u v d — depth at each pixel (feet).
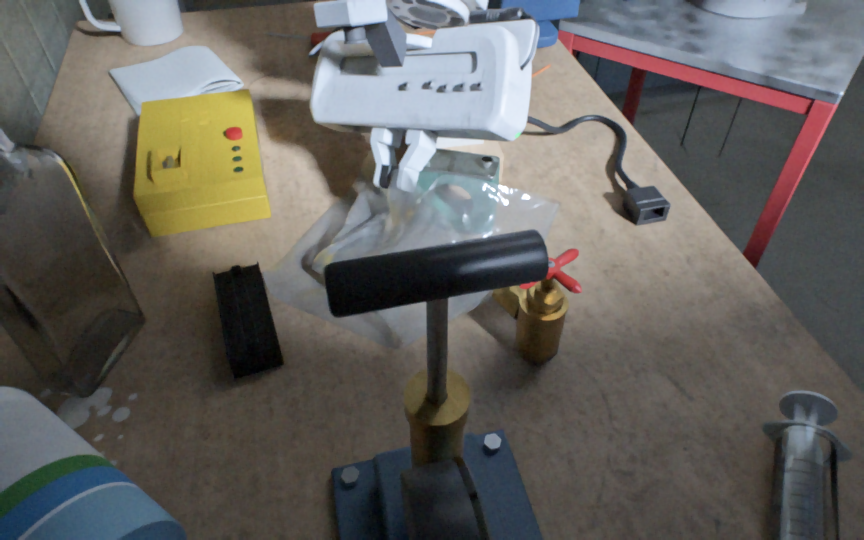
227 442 1.337
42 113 2.426
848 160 6.815
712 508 1.239
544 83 2.421
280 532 1.203
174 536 1.062
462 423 0.917
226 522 1.217
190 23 2.777
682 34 2.929
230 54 2.577
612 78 7.137
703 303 1.618
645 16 3.068
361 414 1.382
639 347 1.516
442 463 0.858
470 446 1.184
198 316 1.584
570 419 1.375
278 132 2.176
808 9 3.107
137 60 2.534
